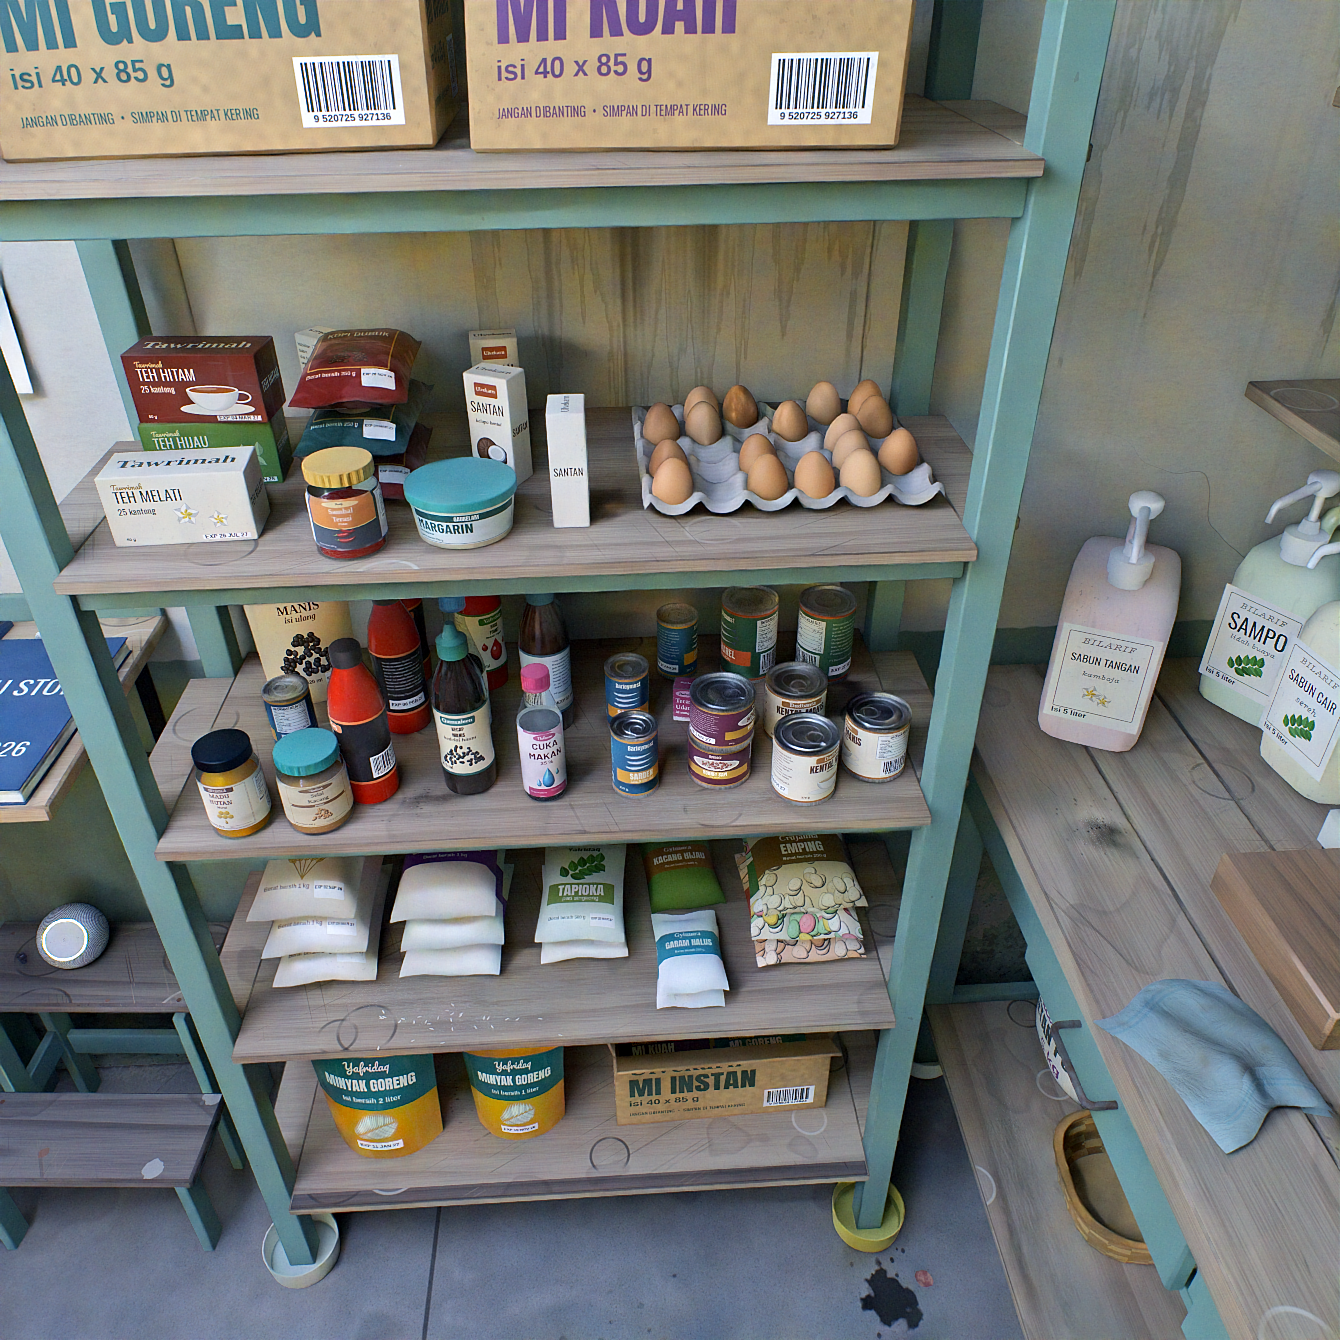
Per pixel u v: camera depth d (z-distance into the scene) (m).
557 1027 1.424
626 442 1.252
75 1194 1.826
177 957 1.310
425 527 1.034
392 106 0.872
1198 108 1.206
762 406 1.268
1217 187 1.255
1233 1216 0.913
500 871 1.544
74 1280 1.709
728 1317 1.653
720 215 0.878
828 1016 1.433
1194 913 1.192
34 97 0.844
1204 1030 1.058
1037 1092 1.763
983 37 1.155
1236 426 1.425
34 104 0.846
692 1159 1.653
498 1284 1.697
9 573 1.445
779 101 0.851
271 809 1.244
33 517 0.980
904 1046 1.488
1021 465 1.006
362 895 1.469
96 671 1.078
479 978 1.491
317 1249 1.734
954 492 1.133
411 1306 1.672
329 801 1.186
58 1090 1.990
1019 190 0.880
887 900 1.602
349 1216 1.790
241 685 1.449
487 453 1.146
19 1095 1.734
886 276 1.291
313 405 1.029
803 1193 1.814
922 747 1.325
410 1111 1.616
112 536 1.071
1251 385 1.361
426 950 1.480
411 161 0.857
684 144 0.872
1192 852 1.270
